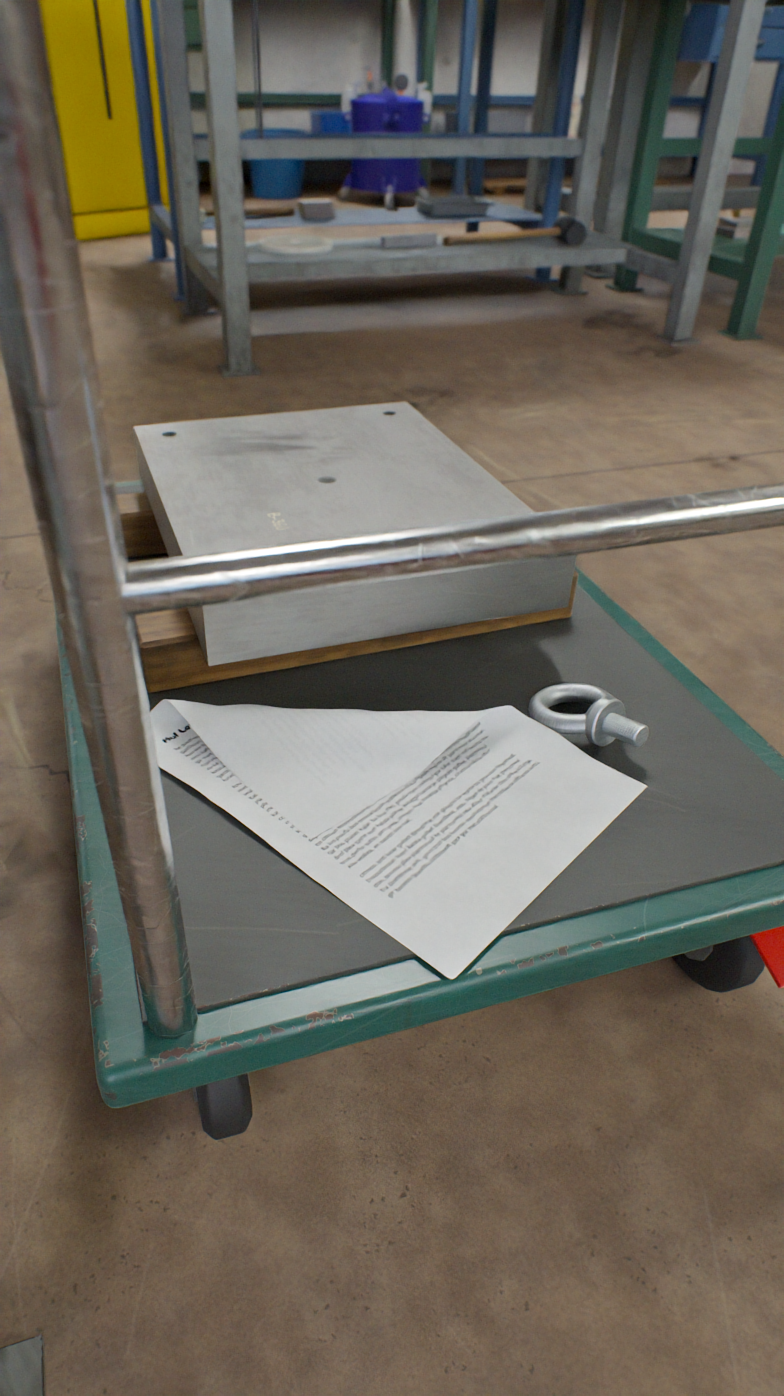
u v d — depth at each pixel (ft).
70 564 0.893
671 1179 1.841
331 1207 1.781
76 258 0.745
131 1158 1.851
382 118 12.251
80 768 1.999
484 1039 2.091
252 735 2.022
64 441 0.811
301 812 1.879
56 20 9.079
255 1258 1.704
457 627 2.424
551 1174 1.843
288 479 2.529
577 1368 1.573
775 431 5.520
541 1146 1.890
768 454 5.199
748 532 4.344
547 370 6.475
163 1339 1.594
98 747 1.052
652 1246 1.737
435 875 1.747
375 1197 1.799
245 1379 1.549
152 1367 1.560
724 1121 1.943
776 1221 1.779
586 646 2.434
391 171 12.623
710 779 1.999
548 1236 1.747
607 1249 1.731
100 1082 1.418
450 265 7.131
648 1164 1.865
